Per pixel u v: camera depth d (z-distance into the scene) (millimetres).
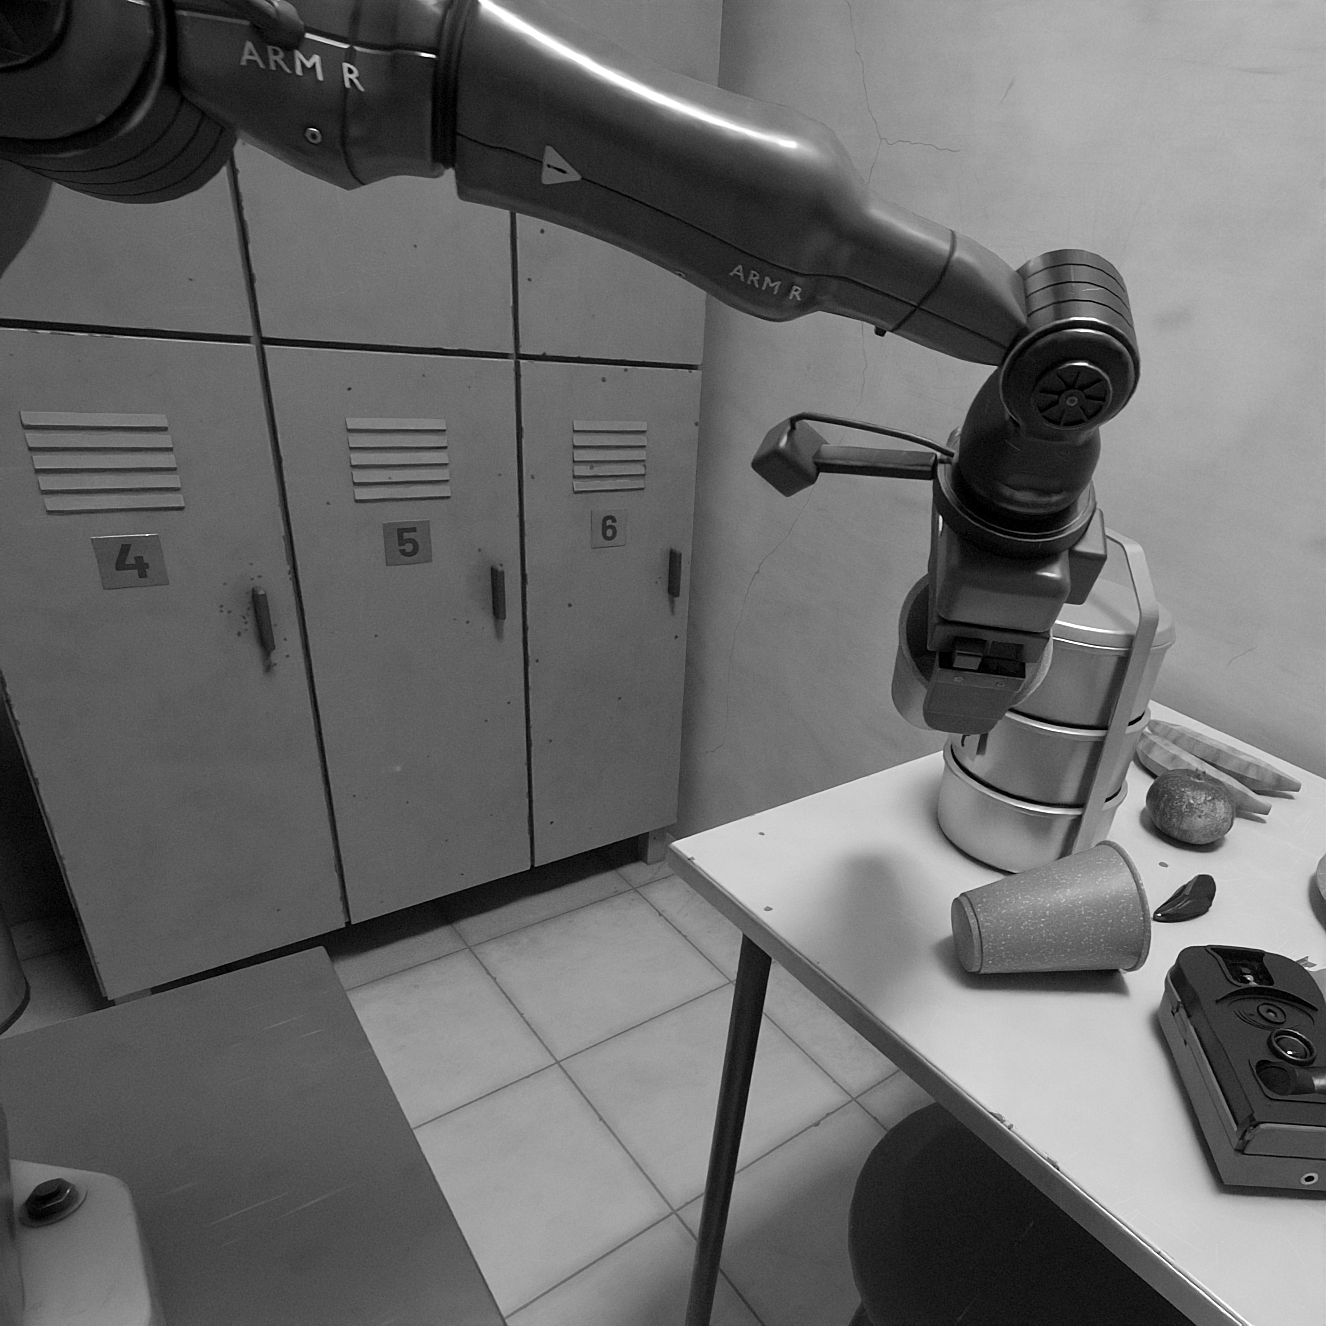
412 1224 534
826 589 1435
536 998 1506
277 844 1305
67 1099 570
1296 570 922
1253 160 860
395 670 1314
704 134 263
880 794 754
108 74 222
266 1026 642
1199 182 899
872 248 293
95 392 968
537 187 270
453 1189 1190
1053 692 607
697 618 1709
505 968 1554
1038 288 319
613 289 1291
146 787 1160
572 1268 1124
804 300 301
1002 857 670
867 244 291
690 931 1712
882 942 589
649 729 1683
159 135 240
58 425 957
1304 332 864
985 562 384
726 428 1518
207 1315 476
